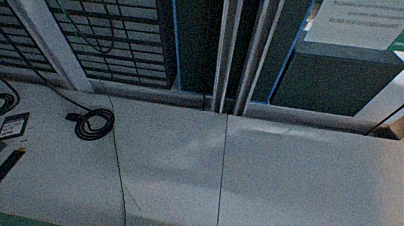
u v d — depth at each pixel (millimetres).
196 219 453
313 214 470
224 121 657
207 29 535
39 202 464
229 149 583
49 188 487
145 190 493
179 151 572
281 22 486
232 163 553
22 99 689
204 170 535
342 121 706
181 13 513
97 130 602
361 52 553
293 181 524
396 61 527
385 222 464
